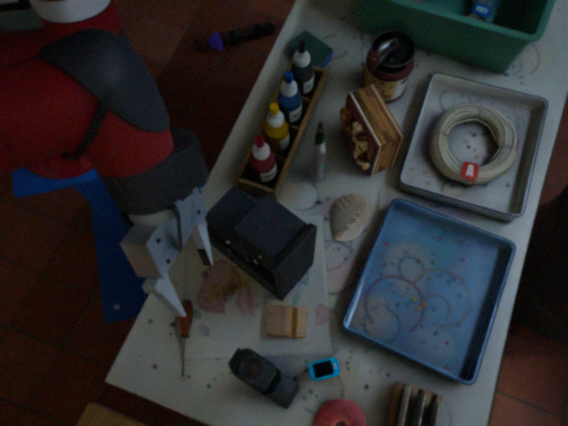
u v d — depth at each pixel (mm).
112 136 472
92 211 2001
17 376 1795
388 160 1107
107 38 453
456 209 1115
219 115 2169
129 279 1897
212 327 1029
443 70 1250
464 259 1069
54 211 2019
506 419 1715
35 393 1775
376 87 1070
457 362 994
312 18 1317
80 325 1853
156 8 2385
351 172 1153
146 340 1024
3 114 425
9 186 2063
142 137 486
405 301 1039
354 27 1303
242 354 680
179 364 1006
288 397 956
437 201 1123
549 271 1501
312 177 1151
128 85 458
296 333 1003
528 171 1116
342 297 1048
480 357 963
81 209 2022
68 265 1937
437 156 1122
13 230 1993
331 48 1242
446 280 1053
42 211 2020
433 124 1190
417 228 1096
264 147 1023
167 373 1000
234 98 2200
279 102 1118
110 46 450
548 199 1999
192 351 1013
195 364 1005
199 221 652
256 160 1066
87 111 449
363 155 1077
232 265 1077
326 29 1303
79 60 438
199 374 998
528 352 1791
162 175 516
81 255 1950
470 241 1084
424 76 1245
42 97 433
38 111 433
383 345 972
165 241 565
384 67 1132
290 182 1147
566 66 1244
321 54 1236
